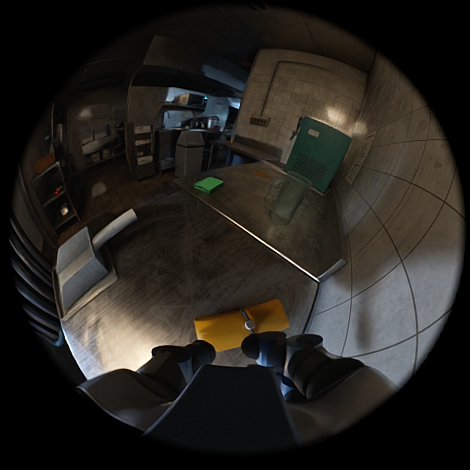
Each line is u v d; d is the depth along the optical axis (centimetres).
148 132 136.8
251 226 35.8
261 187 57.0
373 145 24.9
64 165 56.5
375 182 20.8
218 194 43.8
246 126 145.2
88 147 134.7
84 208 104.6
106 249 17.9
